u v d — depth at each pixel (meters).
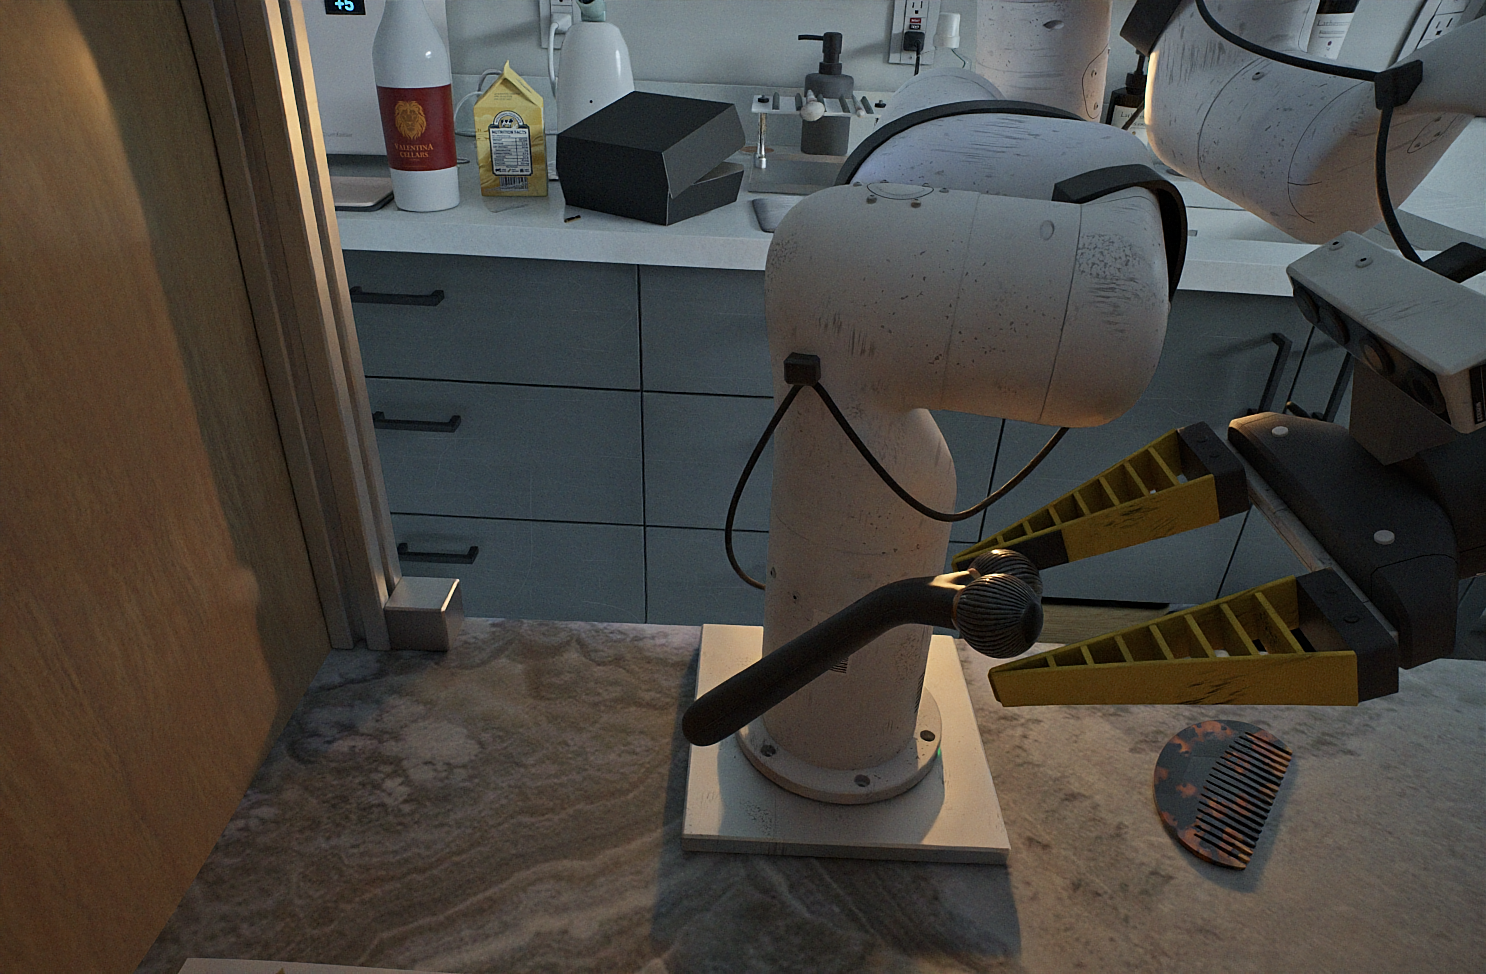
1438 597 0.272
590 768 0.534
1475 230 1.180
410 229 1.023
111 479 0.387
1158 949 0.447
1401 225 1.282
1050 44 0.561
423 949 0.434
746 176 1.286
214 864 0.467
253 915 0.444
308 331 0.500
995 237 0.368
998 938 0.451
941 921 0.458
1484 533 0.294
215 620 0.473
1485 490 0.292
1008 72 0.581
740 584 1.280
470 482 1.211
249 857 0.472
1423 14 1.381
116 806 0.399
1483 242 1.145
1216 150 0.510
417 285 1.077
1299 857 0.497
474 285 1.074
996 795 0.514
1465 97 0.354
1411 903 0.477
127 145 0.388
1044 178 0.440
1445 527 0.287
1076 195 0.396
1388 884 0.485
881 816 0.497
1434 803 0.534
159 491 0.421
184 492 0.441
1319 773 0.550
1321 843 0.505
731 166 1.144
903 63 1.443
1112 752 0.561
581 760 0.539
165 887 0.436
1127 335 0.356
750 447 1.169
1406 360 0.265
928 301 0.370
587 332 1.098
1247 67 0.501
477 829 0.495
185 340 0.436
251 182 0.461
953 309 0.369
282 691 0.548
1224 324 1.065
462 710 0.571
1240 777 0.541
